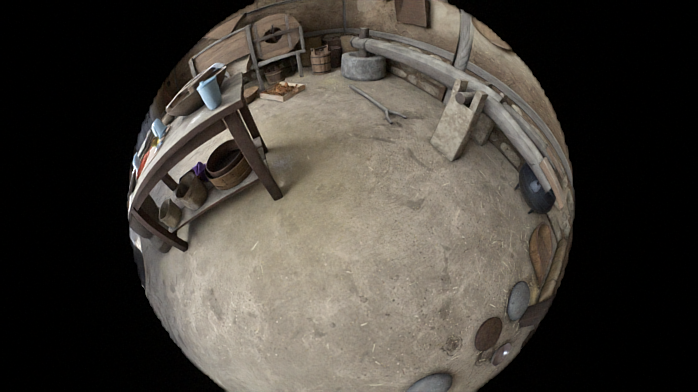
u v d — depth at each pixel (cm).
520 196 91.1
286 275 72.4
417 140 115.0
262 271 72.8
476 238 78.4
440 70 88.6
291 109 140.2
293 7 121.8
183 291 61.8
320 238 81.3
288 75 195.9
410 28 114.1
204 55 84.0
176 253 73.3
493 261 71.1
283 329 60.0
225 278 69.8
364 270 73.7
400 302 66.0
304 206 90.0
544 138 61.3
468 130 82.7
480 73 89.4
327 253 77.7
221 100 40.3
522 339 37.7
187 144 41.0
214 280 68.6
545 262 62.3
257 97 164.3
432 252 76.4
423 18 84.9
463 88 72.2
